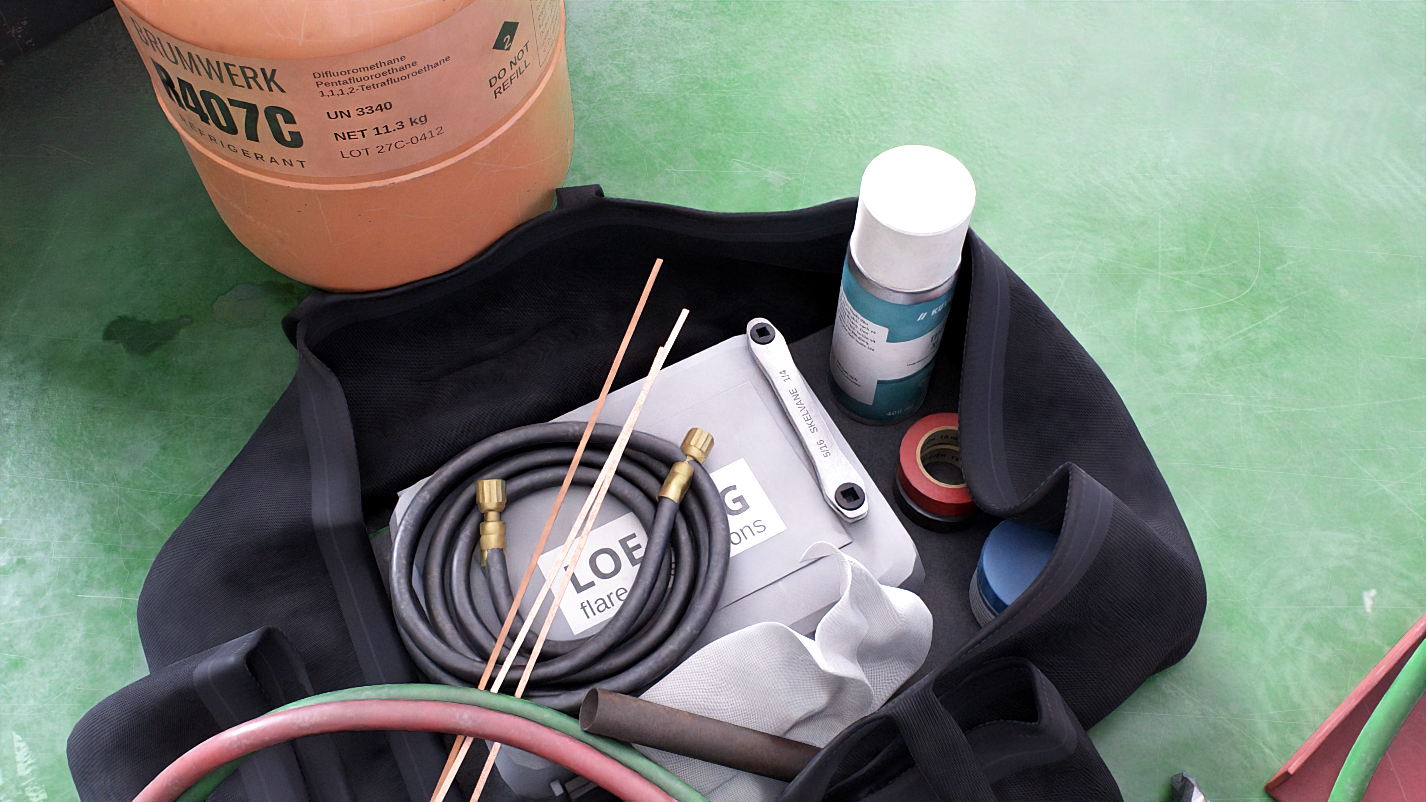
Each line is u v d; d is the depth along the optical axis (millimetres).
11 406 900
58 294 944
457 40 720
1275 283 951
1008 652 733
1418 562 849
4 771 783
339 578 786
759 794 736
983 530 849
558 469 772
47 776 781
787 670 723
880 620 736
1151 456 819
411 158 770
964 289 855
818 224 823
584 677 714
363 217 803
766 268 938
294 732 658
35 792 777
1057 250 965
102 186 990
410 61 711
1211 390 909
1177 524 795
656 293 938
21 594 836
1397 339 929
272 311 938
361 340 897
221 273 953
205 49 693
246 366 916
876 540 764
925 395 892
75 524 859
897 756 731
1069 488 716
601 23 1071
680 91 1036
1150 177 997
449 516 757
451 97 748
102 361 918
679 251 913
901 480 839
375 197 789
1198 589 757
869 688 728
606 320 932
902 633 740
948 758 686
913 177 733
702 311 931
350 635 773
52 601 834
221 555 768
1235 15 1077
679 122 1021
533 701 698
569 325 930
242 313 937
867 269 759
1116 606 724
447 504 774
